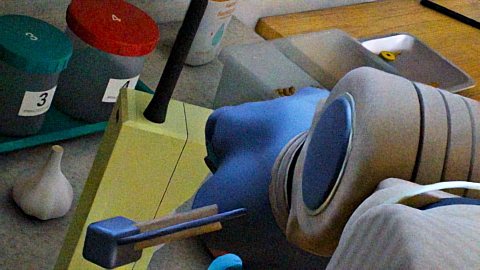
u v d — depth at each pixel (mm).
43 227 1060
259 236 513
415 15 1991
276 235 508
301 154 465
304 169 423
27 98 1127
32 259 1017
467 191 384
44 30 1151
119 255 501
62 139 1192
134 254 512
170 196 888
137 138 853
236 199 514
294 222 454
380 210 328
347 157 386
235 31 1568
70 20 1182
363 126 381
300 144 479
